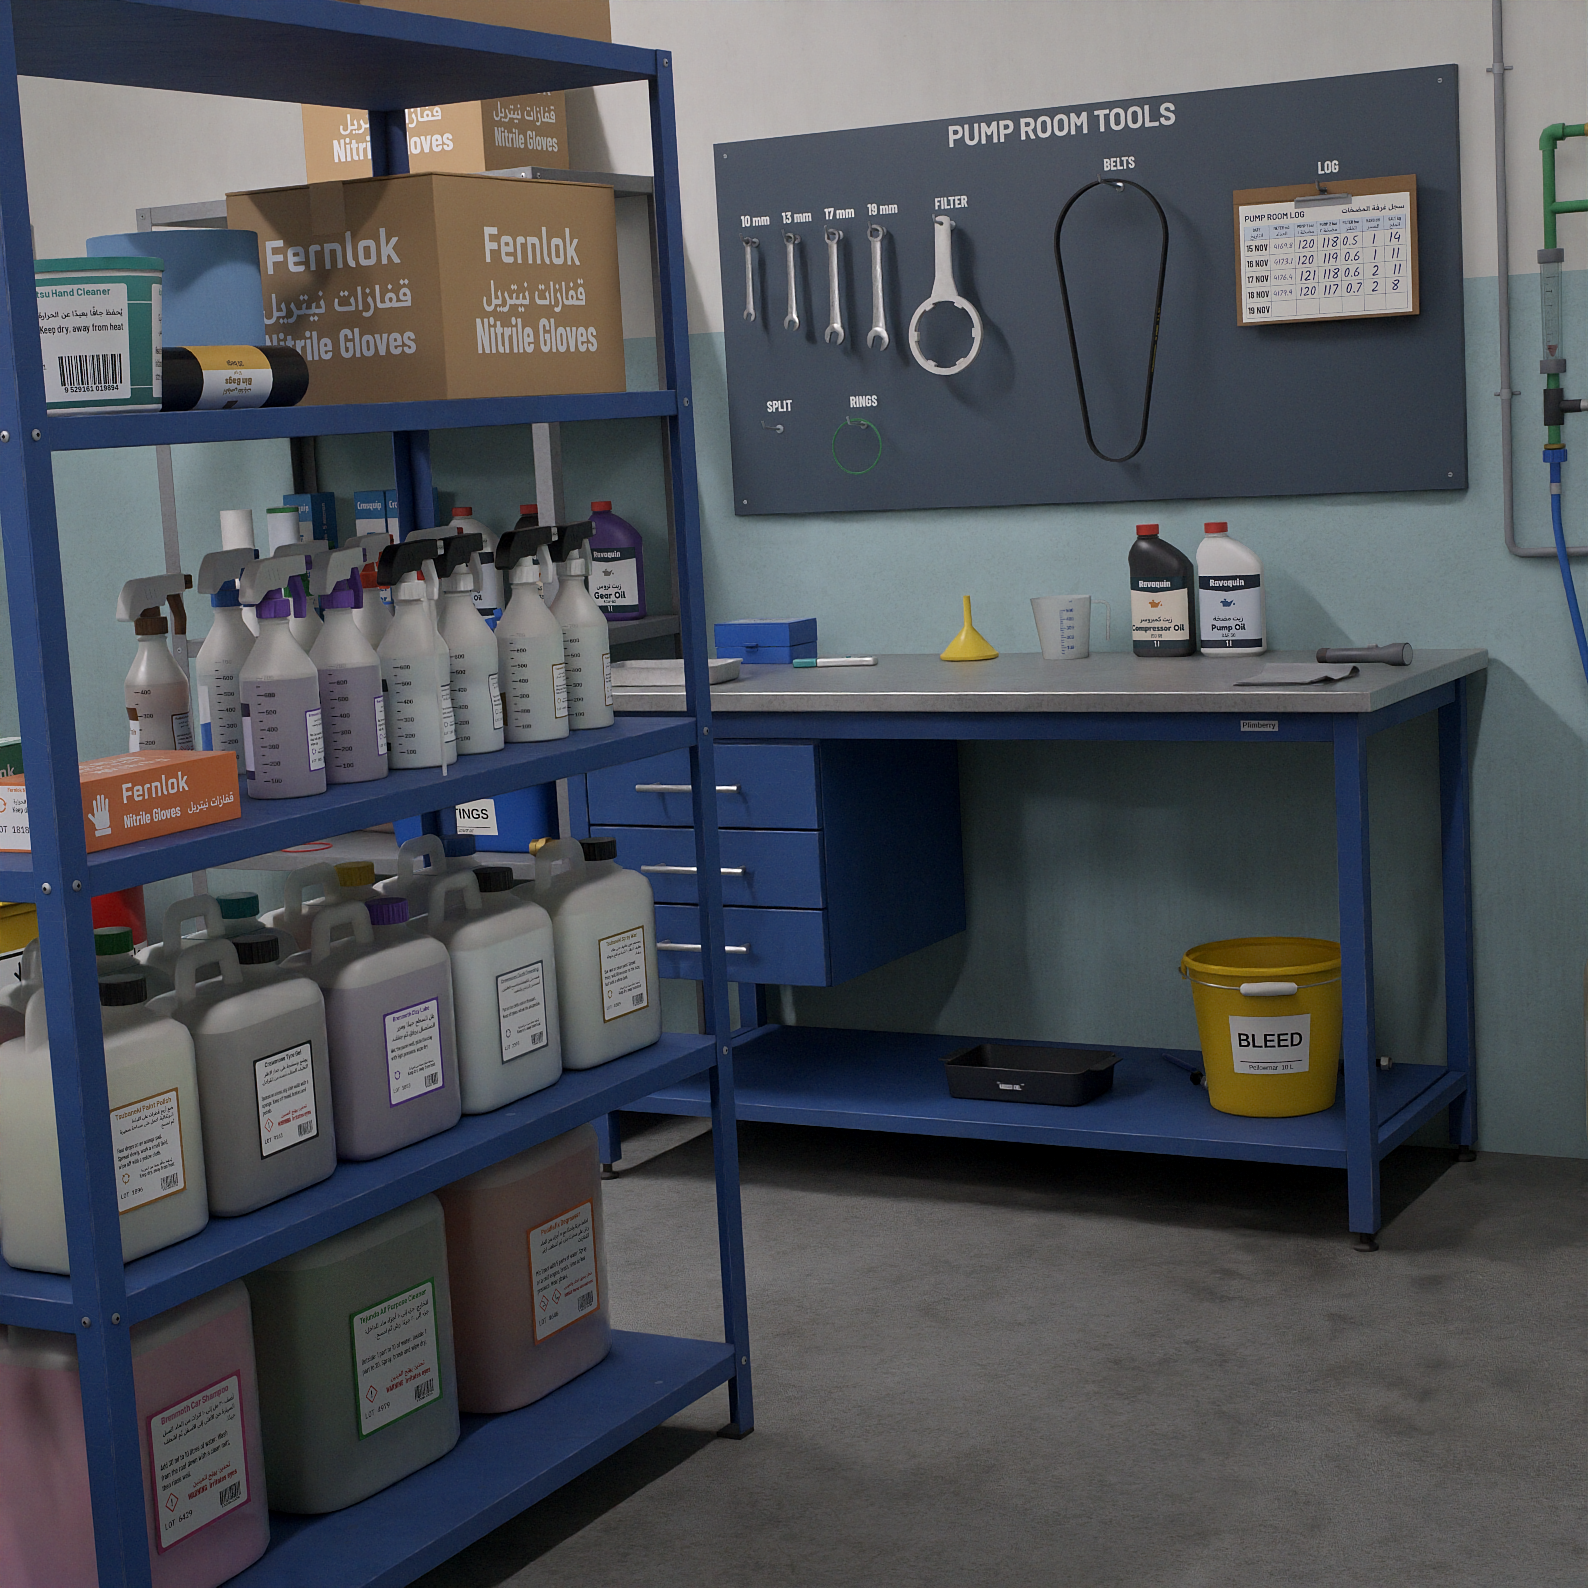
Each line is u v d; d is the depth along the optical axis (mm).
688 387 3661
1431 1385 3878
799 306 5409
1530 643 4858
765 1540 3477
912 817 5151
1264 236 4921
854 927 4962
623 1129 5519
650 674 5032
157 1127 2902
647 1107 5097
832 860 4888
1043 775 5326
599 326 3610
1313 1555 3341
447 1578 3417
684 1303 4420
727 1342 3847
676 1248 4713
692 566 3676
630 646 5720
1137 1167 5044
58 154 6244
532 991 3488
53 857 2688
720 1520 3547
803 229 5382
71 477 6357
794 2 5346
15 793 2821
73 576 6395
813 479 5447
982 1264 4532
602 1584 3373
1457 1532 3383
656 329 5570
